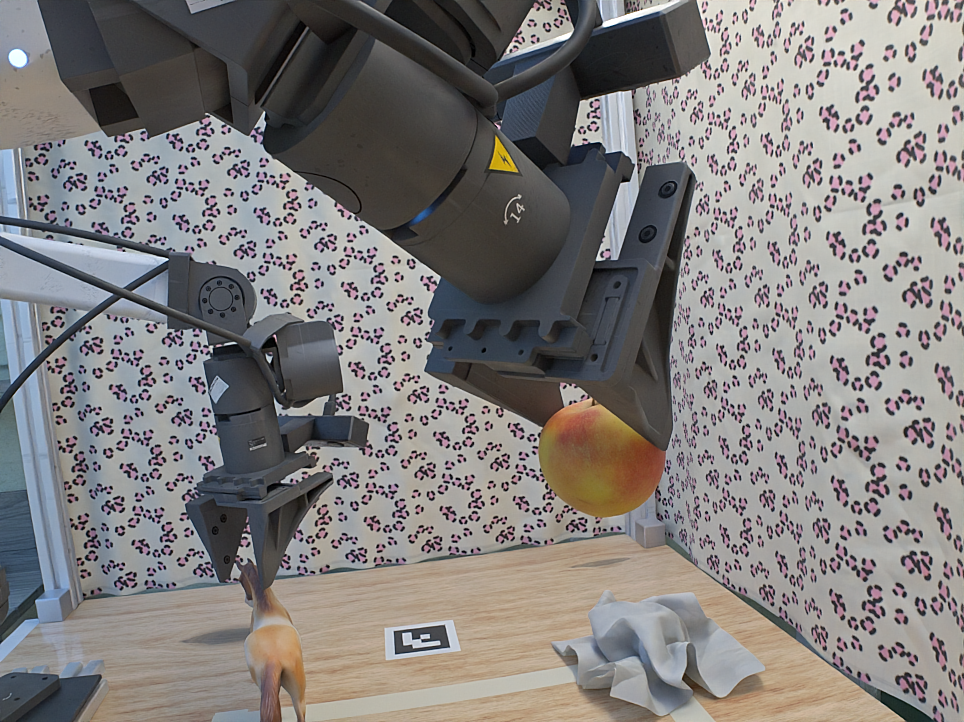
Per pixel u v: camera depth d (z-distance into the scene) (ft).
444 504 3.781
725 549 3.097
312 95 0.689
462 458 3.743
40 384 3.188
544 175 0.895
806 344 2.405
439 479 3.761
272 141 0.748
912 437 1.993
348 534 3.693
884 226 2.002
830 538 2.334
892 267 1.995
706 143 2.942
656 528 3.672
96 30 0.598
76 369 3.361
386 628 2.964
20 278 1.850
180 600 3.376
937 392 1.883
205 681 2.572
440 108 0.739
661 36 0.843
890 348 2.035
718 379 3.050
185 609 3.263
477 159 0.781
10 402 5.166
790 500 2.628
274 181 3.416
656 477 1.084
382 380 3.621
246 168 3.420
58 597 3.158
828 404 2.293
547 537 3.853
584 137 3.728
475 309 0.954
